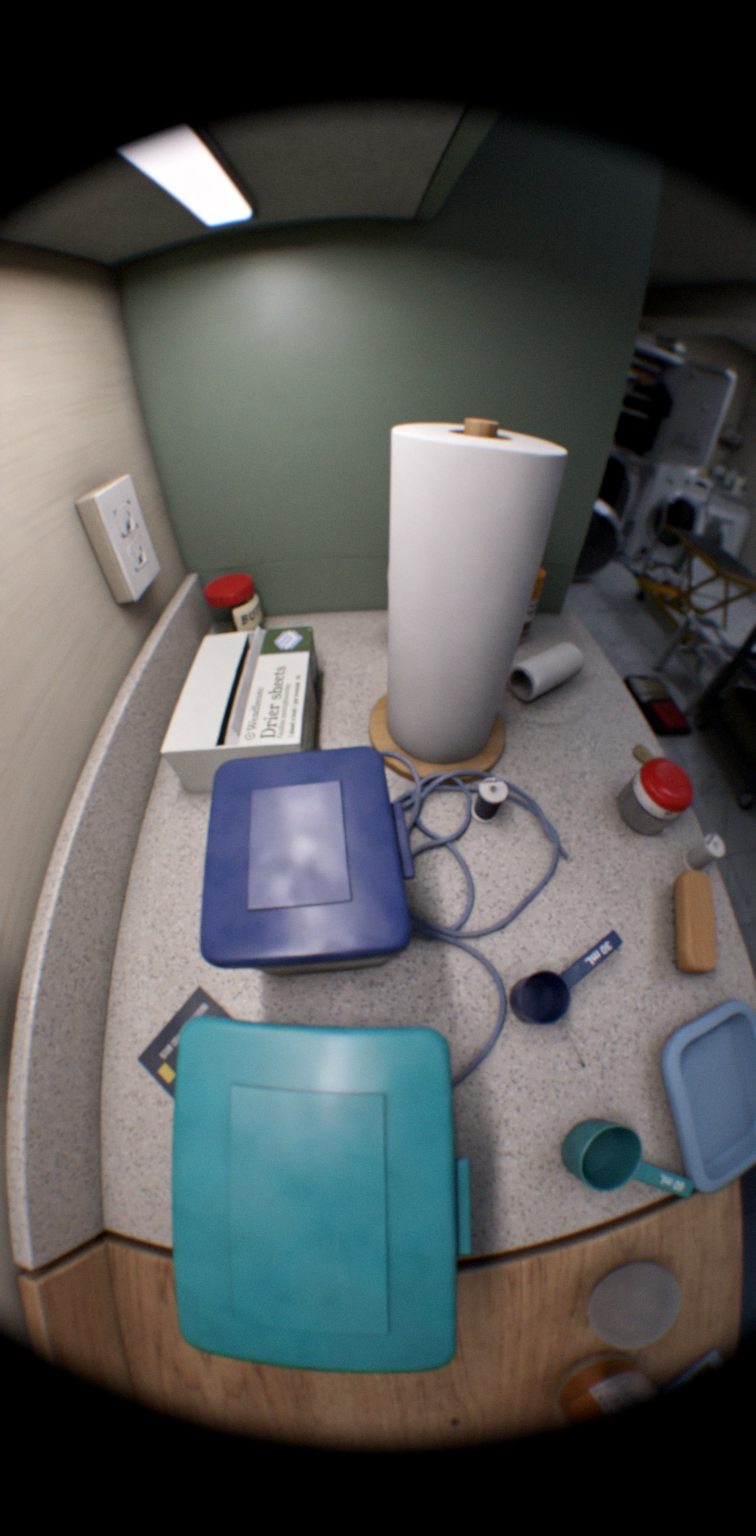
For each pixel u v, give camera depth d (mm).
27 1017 164
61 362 151
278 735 327
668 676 1932
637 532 2736
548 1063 236
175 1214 88
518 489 175
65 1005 199
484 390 311
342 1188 103
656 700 1750
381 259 186
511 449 156
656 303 1268
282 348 261
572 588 2470
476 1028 255
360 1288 74
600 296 197
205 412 307
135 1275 112
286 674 374
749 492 2434
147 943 284
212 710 346
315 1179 104
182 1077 126
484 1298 123
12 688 198
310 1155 111
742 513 2507
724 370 1200
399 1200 101
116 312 177
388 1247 87
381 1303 69
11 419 133
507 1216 166
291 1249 84
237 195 77
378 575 517
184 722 337
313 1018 259
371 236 163
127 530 286
